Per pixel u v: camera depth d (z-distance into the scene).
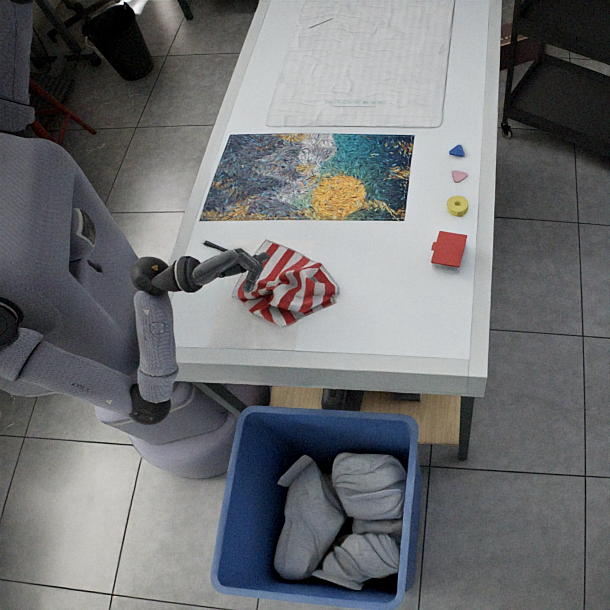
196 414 1.528
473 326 1.033
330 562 1.394
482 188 1.141
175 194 2.223
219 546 1.135
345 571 1.399
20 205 0.805
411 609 1.675
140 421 0.938
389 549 1.407
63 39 2.383
